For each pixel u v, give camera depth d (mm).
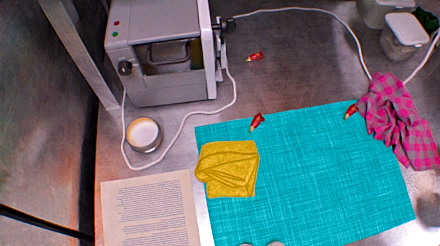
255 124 697
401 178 650
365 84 775
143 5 566
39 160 464
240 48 828
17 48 416
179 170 670
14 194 374
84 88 709
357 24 880
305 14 894
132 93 667
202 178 636
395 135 683
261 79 780
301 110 735
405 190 636
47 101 516
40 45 495
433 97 759
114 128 718
